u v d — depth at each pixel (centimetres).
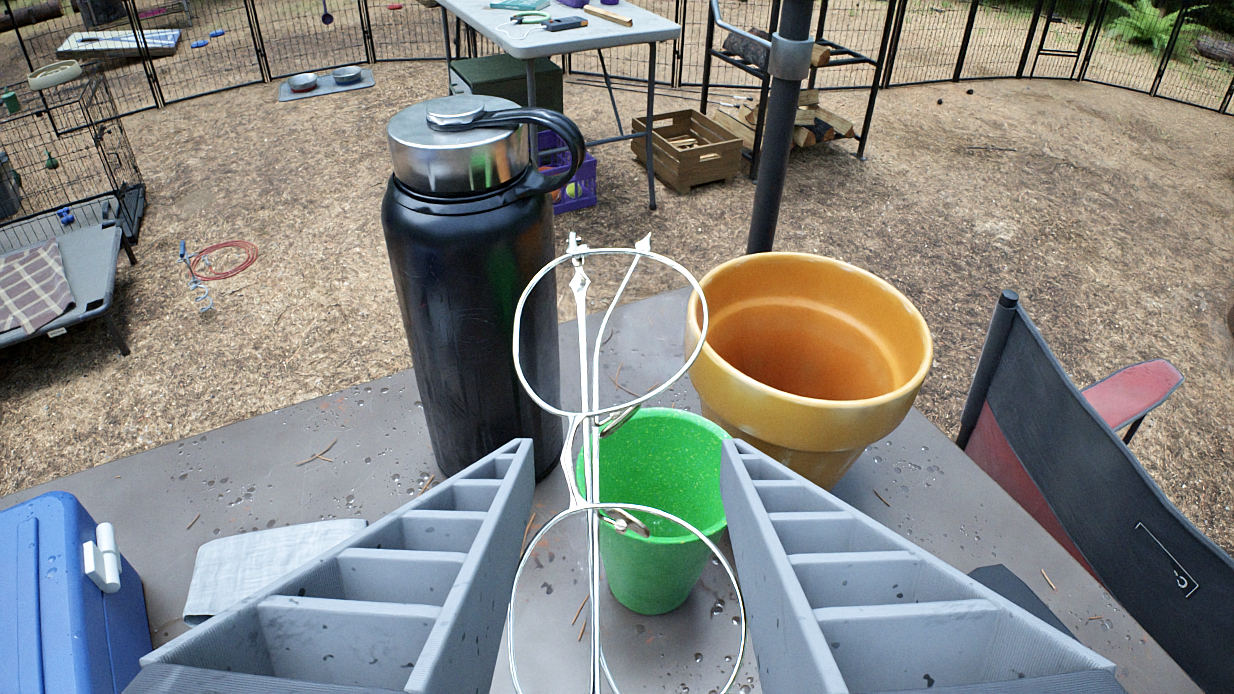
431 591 10.1
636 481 38.1
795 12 62.2
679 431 36.0
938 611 8.2
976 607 8.2
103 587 31.1
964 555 40.6
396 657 8.7
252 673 8.5
